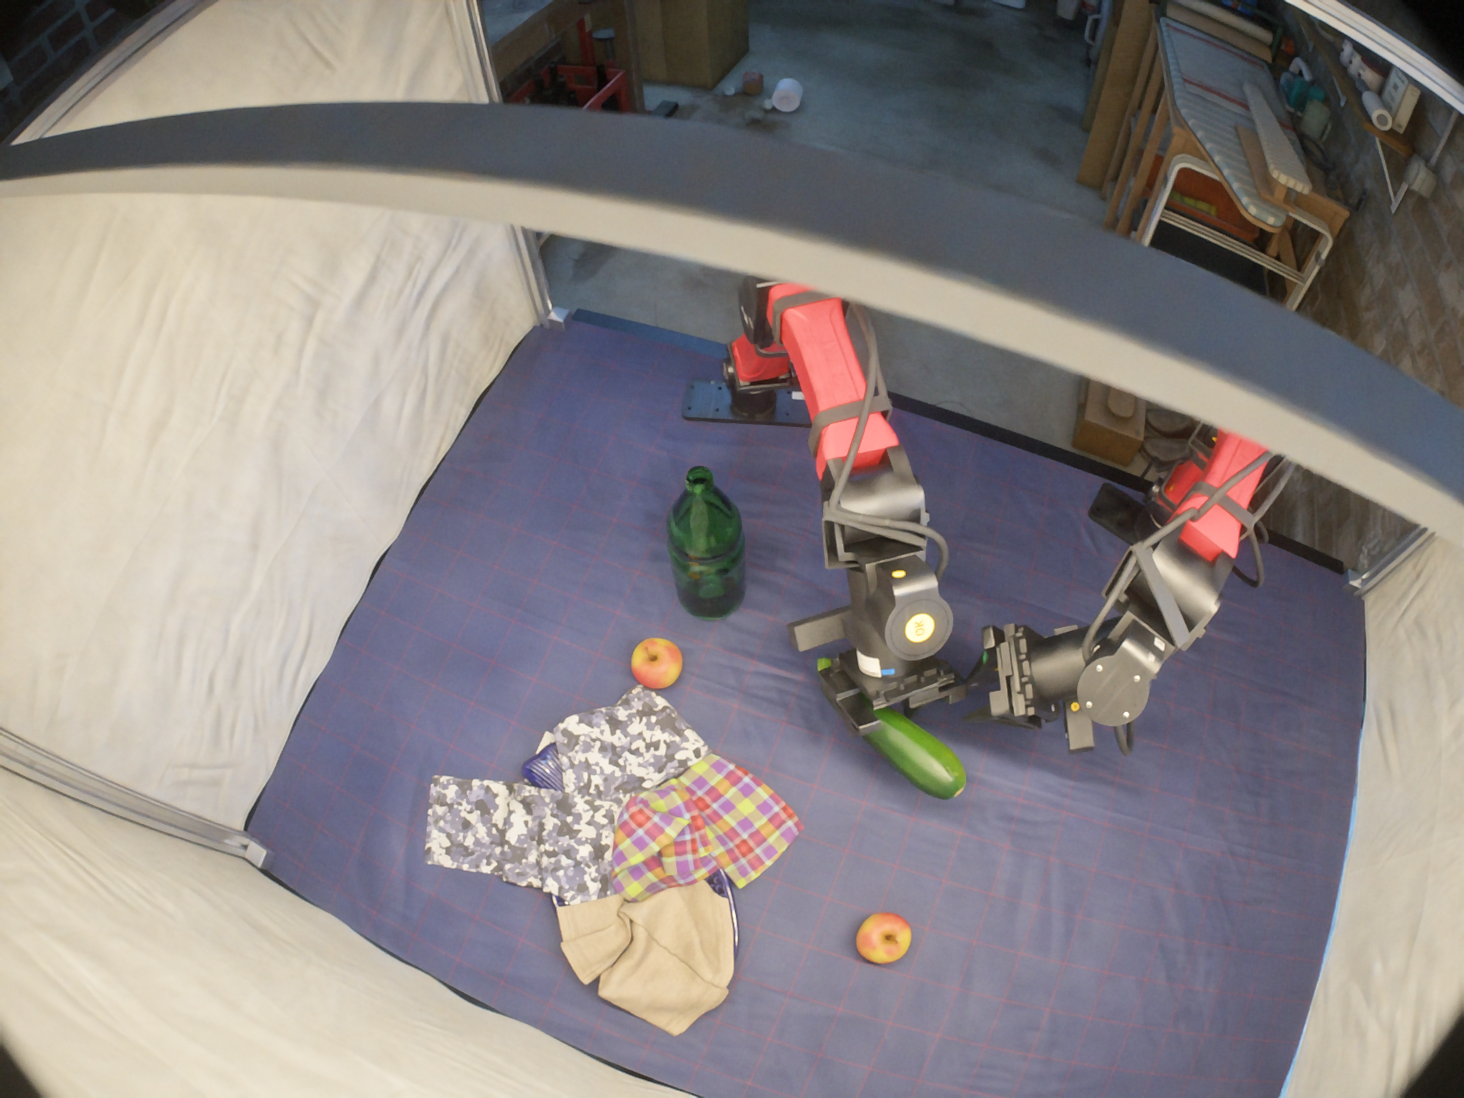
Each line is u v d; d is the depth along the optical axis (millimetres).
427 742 955
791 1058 764
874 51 3057
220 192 207
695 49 2708
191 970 394
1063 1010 764
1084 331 147
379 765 940
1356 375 139
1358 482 139
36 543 500
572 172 170
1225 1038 709
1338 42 1148
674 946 810
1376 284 1208
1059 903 830
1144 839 857
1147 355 144
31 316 428
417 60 761
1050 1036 750
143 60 421
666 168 169
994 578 1036
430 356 1043
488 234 1060
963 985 793
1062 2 3311
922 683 696
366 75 698
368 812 911
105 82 374
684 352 1233
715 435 1156
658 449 1148
